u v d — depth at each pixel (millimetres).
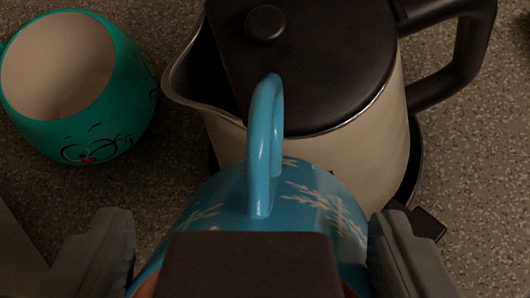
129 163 603
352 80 360
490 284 525
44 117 584
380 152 427
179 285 109
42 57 579
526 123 565
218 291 107
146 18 653
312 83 361
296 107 359
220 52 381
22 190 608
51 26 557
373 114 378
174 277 111
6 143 627
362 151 405
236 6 385
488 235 538
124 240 199
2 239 504
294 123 359
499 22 601
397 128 435
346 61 363
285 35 357
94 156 546
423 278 174
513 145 560
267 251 121
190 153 598
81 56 600
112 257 187
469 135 569
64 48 587
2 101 520
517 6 604
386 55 365
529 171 551
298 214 233
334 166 404
